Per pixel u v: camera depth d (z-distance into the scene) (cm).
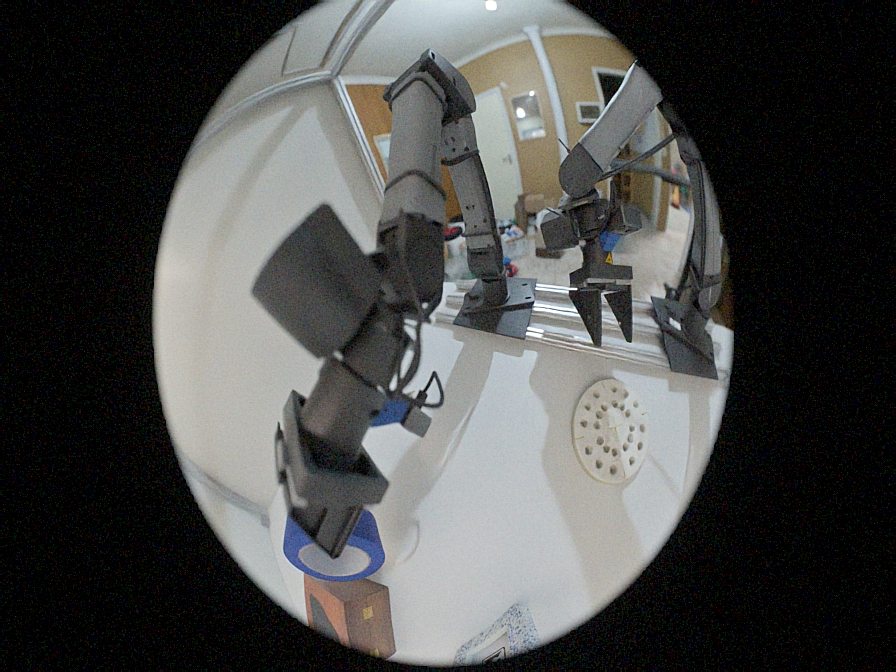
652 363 15.1
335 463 8.0
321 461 7.4
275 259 5.1
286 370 31.9
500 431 24.1
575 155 14.9
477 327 37.7
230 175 11.3
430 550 14.4
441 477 22.3
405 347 13.3
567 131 134.3
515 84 124.8
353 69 77.7
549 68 77.6
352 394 9.5
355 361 10.3
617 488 9.7
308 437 7.7
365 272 9.6
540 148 175.1
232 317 19.2
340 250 8.1
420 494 21.2
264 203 21.8
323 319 7.5
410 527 17.5
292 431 7.4
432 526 17.1
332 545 6.3
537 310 34.6
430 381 18.9
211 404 12.1
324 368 9.8
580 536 8.6
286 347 31.9
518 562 10.0
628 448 11.3
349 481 7.0
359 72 87.2
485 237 27.4
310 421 8.2
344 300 8.4
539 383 26.3
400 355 12.5
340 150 34.0
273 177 21.6
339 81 22.3
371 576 11.2
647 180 100.6
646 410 12.7
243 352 21.9
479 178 22.4
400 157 12.7
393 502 21.0
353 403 9.5
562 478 15.4
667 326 14.0
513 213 272.2
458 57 115.3
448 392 32.7
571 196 19.2
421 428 16.3
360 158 39.8
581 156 14.3
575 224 21.0
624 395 16.6
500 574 9.5
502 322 35.7
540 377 26.9
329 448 8.1
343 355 10.3
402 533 17.0
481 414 27.3
